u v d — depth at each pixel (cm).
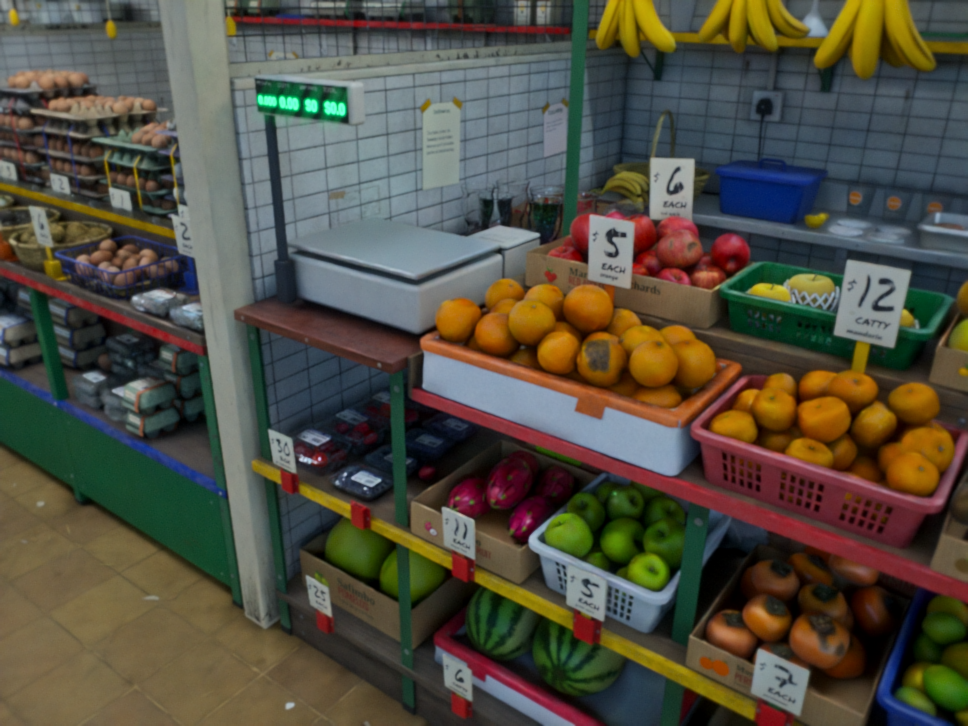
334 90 138.5
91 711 179.9
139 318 191.8
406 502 157.0
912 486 100.6
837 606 125.3
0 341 252.8
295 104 145.2
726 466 117.9
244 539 195.0
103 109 251.6
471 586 193.7
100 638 200.3
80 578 220.8
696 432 115.4
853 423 114.3
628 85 279.1
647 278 143.9
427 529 154.2
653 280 143.4
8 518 245.8
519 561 142.0
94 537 237.5
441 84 203.6
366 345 150.3
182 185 222.2
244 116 159.7
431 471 172.0
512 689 163.2
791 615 124.6
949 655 113.1
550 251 158.2
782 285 149.5
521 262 173.3
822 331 139.0
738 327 138.7
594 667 155.3
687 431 119.8
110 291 207.5
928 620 116.5
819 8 236.5
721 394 128.4
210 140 156.1
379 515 162.9
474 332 141.6
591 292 133.4
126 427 219.0
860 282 118.7
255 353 171.2
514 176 239.5
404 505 157.6
